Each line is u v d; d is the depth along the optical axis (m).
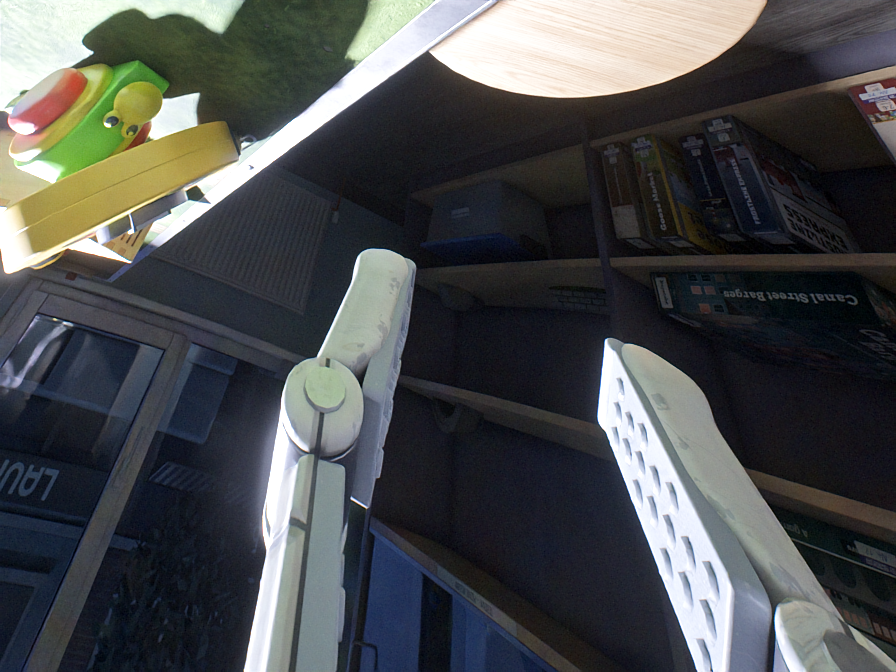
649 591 1.284
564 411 1.612
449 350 2.093
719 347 1.350
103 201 0.216
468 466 1.831
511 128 1.845
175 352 2.092
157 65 0.264
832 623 0.055
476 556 1.679
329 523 0.053
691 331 1.350
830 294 0.986
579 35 0.478
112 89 0.253
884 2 1.072
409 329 2.047
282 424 0.064
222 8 0.203
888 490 1.057
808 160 1.321
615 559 1.362
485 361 1.952
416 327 2.067
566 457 1.554
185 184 0.244
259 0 0.191
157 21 0.227
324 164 2.717
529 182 1.877
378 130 2.189
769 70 1.262
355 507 2.136
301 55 0.216
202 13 0.210
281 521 0.055
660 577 1.002
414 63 1.688
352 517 2.116
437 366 2.034
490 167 1.976
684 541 0.065
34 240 0.214
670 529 0.068
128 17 0.231
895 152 0.997
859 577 0.911
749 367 1.287
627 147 1.489
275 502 0.063
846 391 1.148
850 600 0.911
